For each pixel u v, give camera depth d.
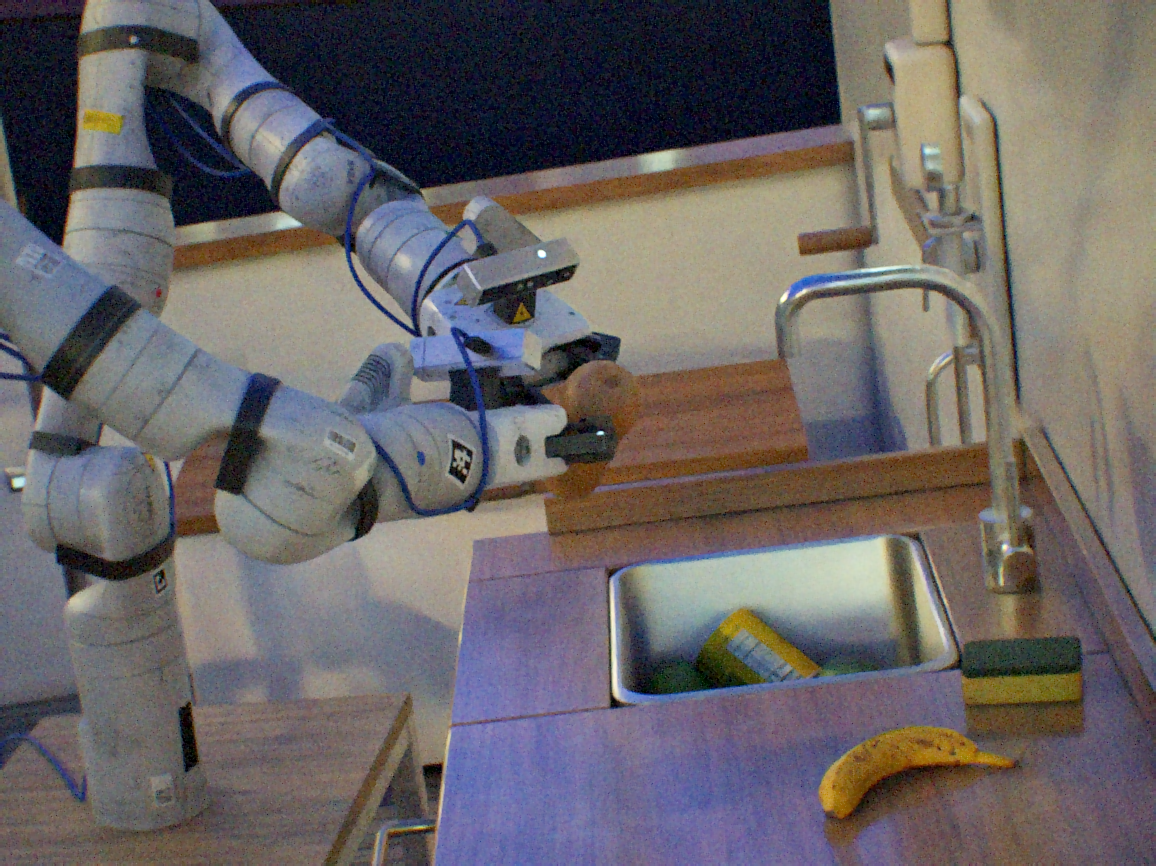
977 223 2.949
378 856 2.202
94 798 2.426
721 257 5.102
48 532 2.349
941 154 3.221
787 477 2.834
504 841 2.170
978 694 2.300
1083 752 2.191
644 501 2.843
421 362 1.921
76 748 2.610
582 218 5.044
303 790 2.449
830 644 2.752
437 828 2.211
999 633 2.447
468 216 2.125
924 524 2.740
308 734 2.569
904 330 4.415
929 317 3.946
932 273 2.462
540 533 2.862
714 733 2.317
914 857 2.054
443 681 4.490
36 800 2.505
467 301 2.055
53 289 1.664
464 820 2.216
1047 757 2.190
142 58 2.402
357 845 2.412
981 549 2.653
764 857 2.085
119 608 2.346
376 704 2.618
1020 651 2.318
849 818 2.130
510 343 1.892
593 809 2.205
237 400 1.666
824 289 2.465
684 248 5.087
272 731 2.588
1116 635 2.326
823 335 5.171
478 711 2.428
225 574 4.442
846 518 2.786
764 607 2.741
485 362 1.897
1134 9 2.008
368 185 2.234
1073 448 2.614
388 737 2.542
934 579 2.604
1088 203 2.336
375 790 2.486
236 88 2.337
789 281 5.133
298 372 5.042
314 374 5.047
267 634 4.471
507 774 2.291
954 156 3.222
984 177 2.914
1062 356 2.611
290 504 1.675
